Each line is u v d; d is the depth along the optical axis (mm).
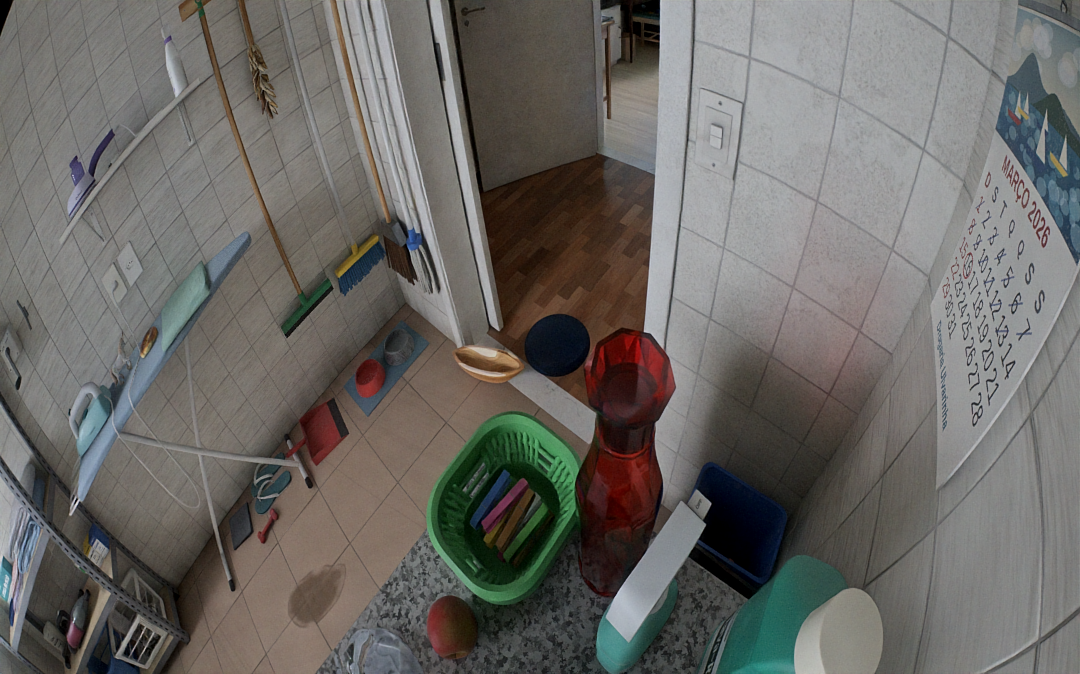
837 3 335
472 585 388
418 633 429
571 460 462
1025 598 74
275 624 1181
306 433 1700
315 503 1495
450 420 1688
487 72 2196
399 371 1861
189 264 1037
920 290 439
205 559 1308
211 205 1053
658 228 780
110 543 775
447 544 436
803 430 778
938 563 206
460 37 1998
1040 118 93
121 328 804
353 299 1830
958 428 233
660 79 607
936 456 277
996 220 199
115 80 494
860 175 445
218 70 845
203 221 1042
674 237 764
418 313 2077
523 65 2254
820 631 163
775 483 928
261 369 1481
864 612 160
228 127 1003
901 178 391
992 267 206
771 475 924
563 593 450
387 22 959
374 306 1958
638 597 238
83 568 523
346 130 1466
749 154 573
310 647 1146
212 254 1120
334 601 1258
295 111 1228
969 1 167
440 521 445
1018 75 119
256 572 1301
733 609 410
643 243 2224
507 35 2098
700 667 363
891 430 442
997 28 146
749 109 530
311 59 1188
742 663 237
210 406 1275
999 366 174
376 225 1796
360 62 1169
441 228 1481
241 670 1042
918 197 380
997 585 111
